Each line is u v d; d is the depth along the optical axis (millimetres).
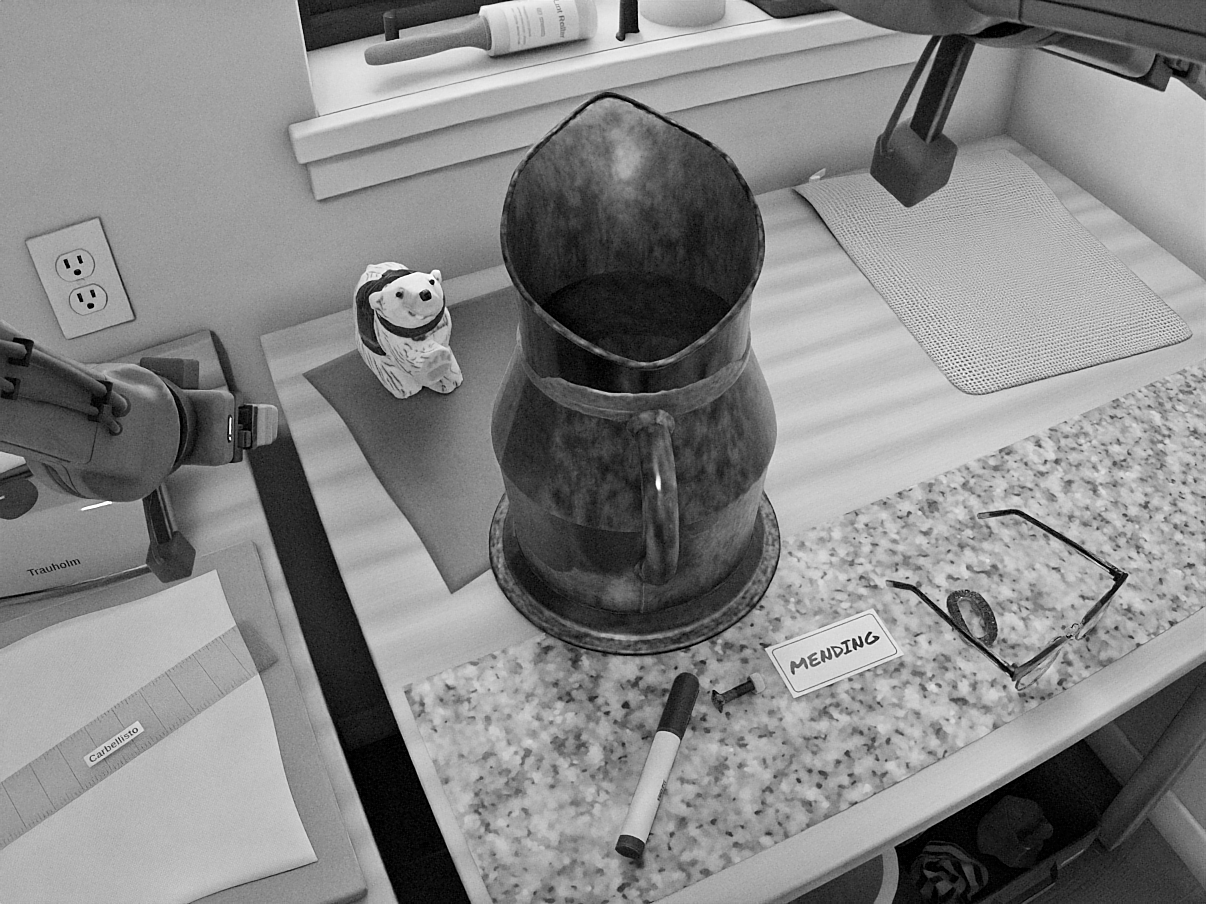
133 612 819
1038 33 341
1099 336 1006
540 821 658
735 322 625
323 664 1417
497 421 716
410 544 825
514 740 701
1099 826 1336
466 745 698
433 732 705
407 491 865
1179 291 1062
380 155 965
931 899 1354
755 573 793
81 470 540
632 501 664
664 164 691
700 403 643
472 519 843
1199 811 1348
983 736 696
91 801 696
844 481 870
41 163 828
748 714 714
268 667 786
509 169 1054
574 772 684
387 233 1038
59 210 863
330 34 1027
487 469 883
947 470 878
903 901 1324
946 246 1114
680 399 633
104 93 818
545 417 662
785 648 752
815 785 674
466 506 853
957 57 364
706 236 696
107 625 809
